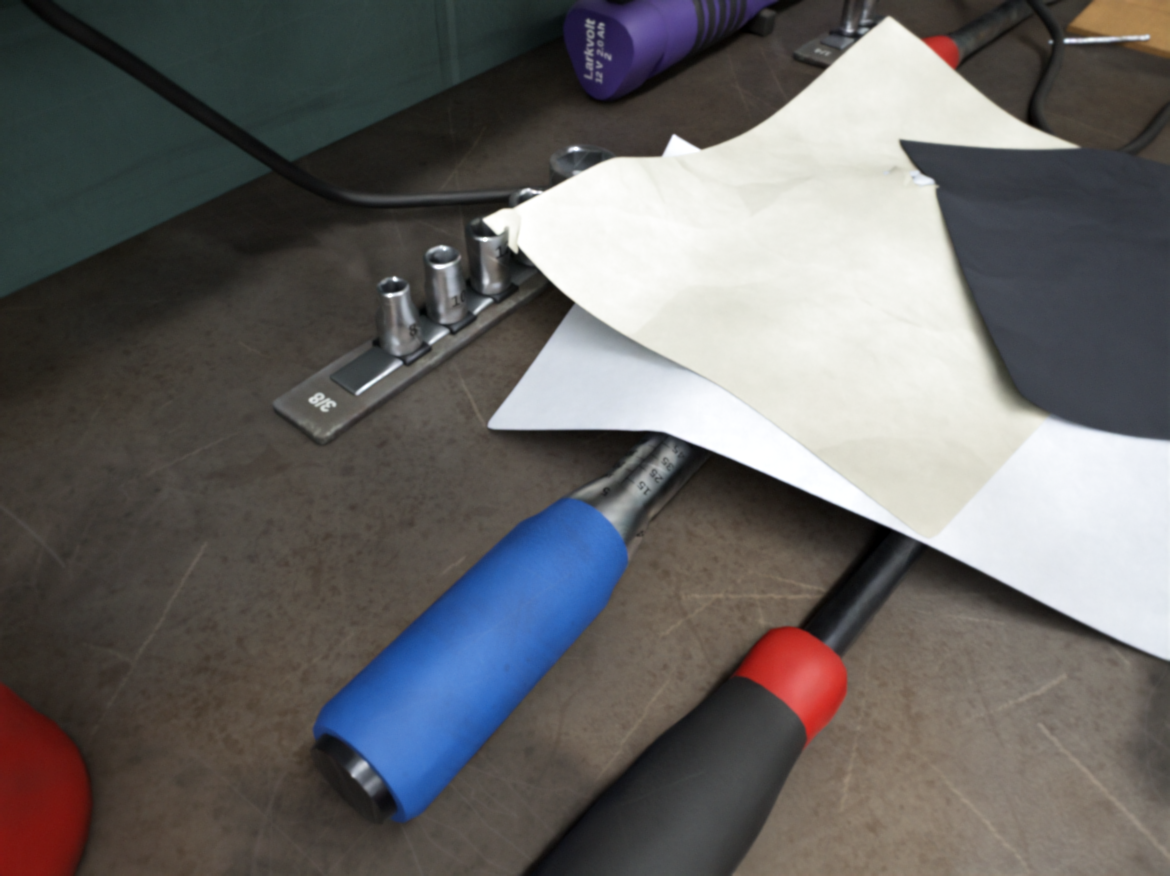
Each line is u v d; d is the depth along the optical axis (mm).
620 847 198
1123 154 465
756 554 296
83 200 391
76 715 250
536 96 526
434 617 234
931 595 286
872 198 407
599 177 387
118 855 225
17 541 292
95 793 235
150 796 235
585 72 513
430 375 353
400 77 501
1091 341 355
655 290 361
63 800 218
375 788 208
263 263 403
